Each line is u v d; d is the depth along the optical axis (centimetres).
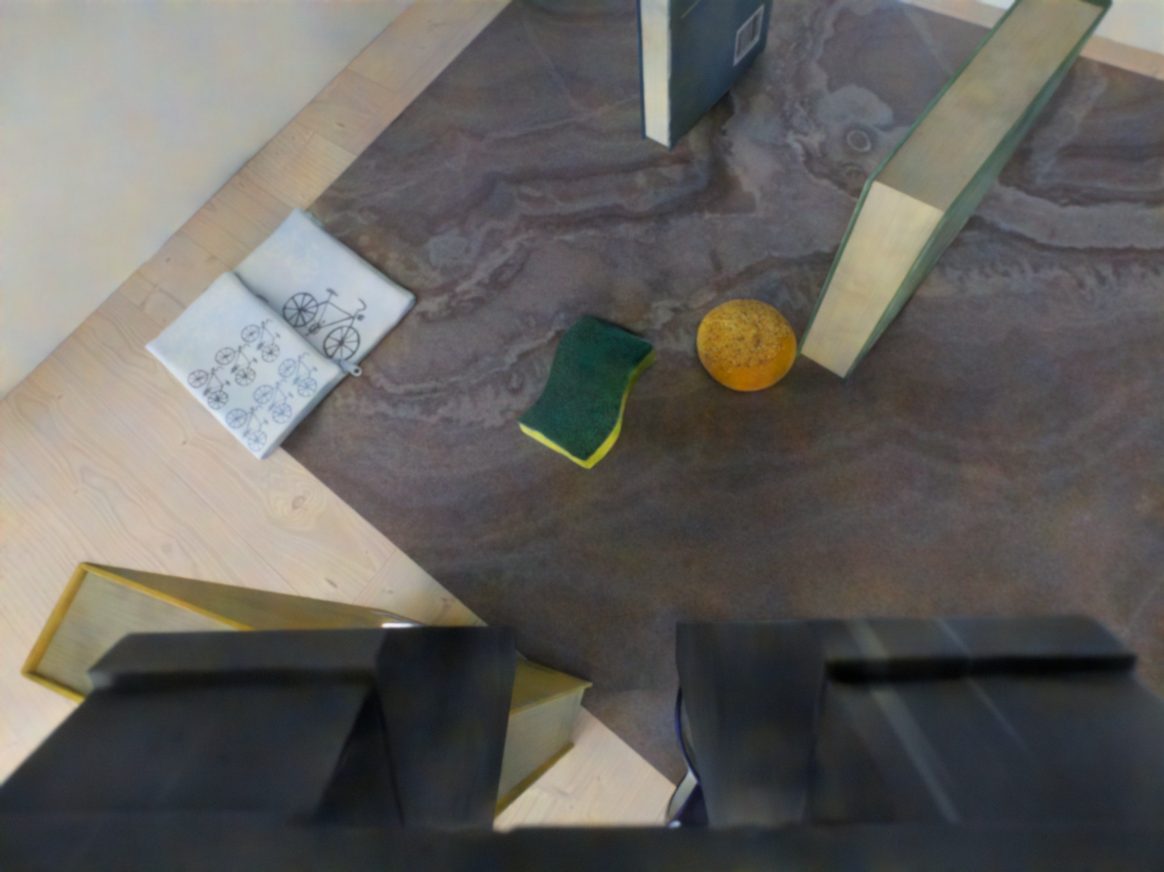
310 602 33.9
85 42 49.6
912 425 44.3
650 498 45.5
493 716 11.0
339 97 67.0
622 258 53.5
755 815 7.4
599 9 65.3
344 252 57.0
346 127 65.1
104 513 52.6
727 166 55.2
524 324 52.6
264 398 52.4
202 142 60.8
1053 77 30.7
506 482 47.7
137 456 54.2
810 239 51.2
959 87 31.7
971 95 31.4
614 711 40.7
